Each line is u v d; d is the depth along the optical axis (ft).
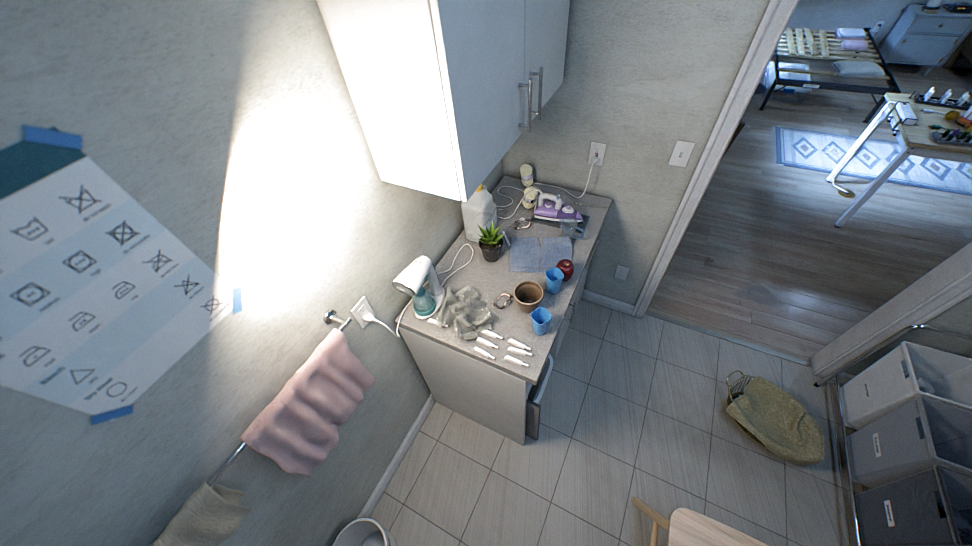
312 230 3.022
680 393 6.605
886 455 4.762
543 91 4.233
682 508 4.244
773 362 6.856
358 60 2.664
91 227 1.779
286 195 2.703
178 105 1.949
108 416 2.087
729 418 6.258
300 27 2.418
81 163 1.683
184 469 2.625
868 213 9.254
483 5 2.553
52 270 1.699
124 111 1.764
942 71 13.976
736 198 10.021
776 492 5.509
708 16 3.744
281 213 2.710
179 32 1.861
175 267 2.170
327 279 3.351
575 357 7.232
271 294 2.847
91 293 1.852
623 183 5.590
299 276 3.044
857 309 7.463
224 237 2.383
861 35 13.519
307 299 3.203
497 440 6.307
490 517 5.574
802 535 5.153
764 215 9.491
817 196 9.820
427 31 2.259
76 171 1.676
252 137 2.351
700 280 8.255
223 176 2.263
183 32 1.876
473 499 5.749
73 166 1.663
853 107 12.722
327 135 2.871
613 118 4.941
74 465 2.015
